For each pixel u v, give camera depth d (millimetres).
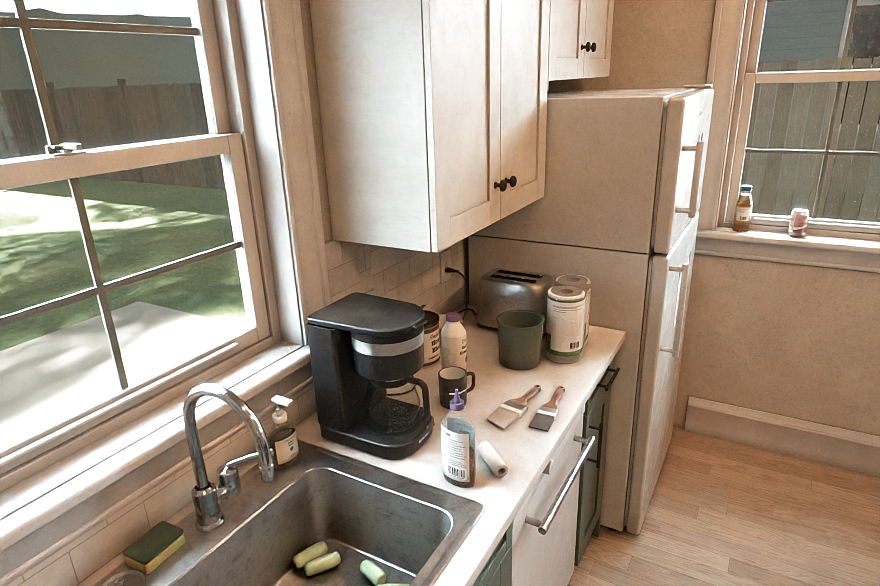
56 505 1003
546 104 1953
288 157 1409
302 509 1391
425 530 1295
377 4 1319
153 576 1109
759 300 2706
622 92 2196
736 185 2678
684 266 1951
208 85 1342
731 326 2804
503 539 1356
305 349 1542
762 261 2648
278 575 1339
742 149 2620
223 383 1382
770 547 2312
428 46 1292
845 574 2178
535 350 1814
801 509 2502
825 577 2169
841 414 2687
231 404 1047
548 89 2871
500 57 1600
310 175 1474
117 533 1157
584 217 2032
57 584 1066
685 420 3068
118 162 1144
